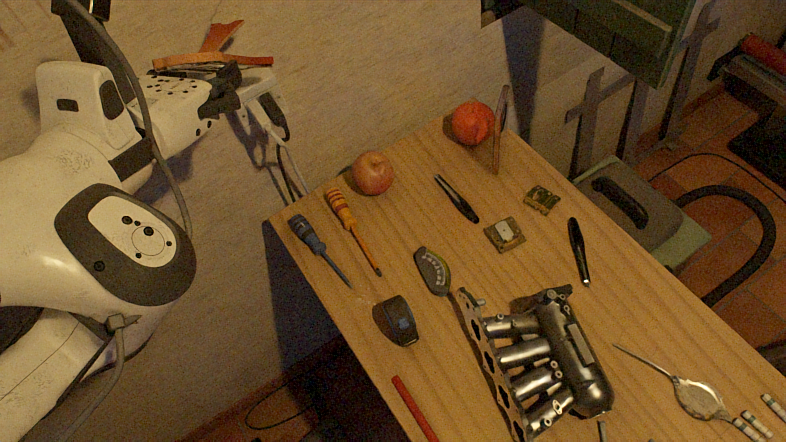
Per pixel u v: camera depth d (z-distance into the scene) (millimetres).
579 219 948
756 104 2026
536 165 1022
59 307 406
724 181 1870
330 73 935
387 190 1037
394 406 818
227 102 564
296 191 1100
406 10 931
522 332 806
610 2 789
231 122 890
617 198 1320
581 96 1486
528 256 923
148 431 1434
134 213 425
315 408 1597
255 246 1148
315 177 1103
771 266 1683
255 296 1276
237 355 1418
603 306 859
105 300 405
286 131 810
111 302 407
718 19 1607
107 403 1241
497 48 1140
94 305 408
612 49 856
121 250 403
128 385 1239
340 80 959
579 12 871
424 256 938
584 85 1451
